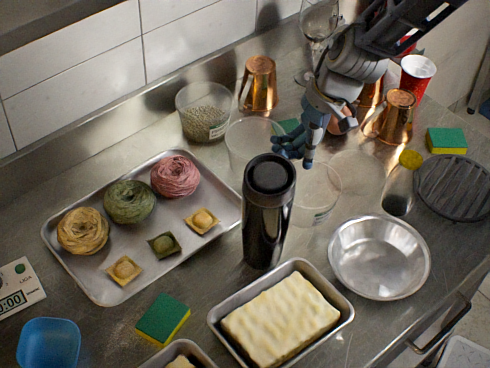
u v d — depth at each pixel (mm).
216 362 1005
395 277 1122
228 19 1348
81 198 1217
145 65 1265
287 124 1339
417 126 1386
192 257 1138
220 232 1153
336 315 1023
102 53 1168
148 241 1148
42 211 1192
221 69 1402
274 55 1504
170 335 1014
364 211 1222
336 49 881
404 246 1154
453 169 1304
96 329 1034
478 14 2264
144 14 1177
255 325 1006
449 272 1133
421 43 2079
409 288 1087
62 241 1109
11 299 1028
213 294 1089
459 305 1652
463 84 2597
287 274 1097
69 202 1209
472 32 2327
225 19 1341
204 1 1264
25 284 1039
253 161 995
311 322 1009
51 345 1004
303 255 1149
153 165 1273
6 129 1117
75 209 1151
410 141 1354
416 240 1133
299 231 1185
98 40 1140
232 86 1449
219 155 1305
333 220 1205
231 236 1172
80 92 1189
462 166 1311
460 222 1196
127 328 1038
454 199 1250
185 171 1218
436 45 2172
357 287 1106
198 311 1066
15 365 981
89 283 1091
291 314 1023
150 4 1171
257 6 1386
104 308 1061
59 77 1130
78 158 1265
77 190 1230
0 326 1026
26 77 1077
